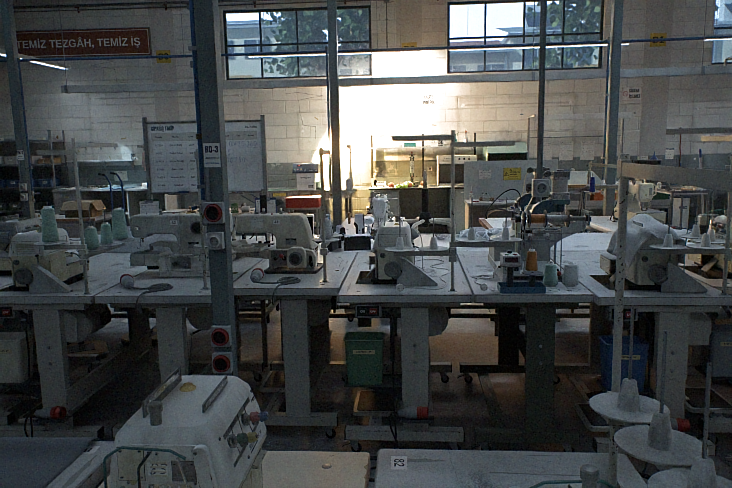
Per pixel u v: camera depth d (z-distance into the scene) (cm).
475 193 781.0
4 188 1066.6
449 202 995.2
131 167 1091.4
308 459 142.7
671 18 991.5
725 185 80.0
